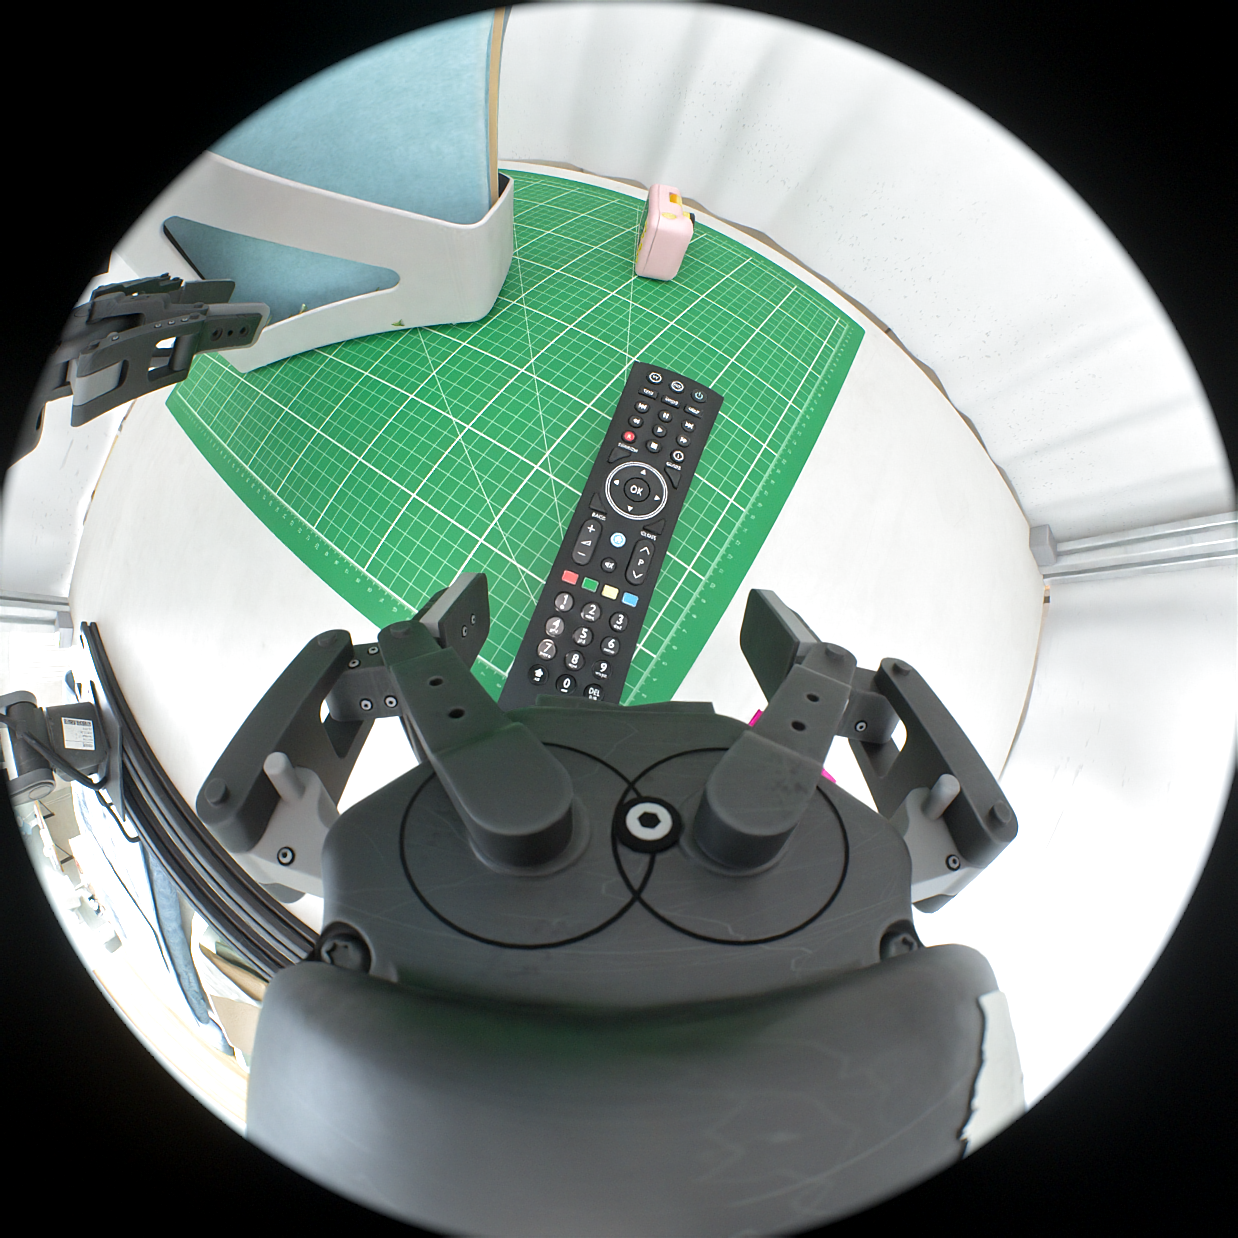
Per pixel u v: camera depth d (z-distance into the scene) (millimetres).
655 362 216
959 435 271
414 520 193
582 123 141
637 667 210
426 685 57
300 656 67
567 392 207
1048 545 259
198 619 165
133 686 142
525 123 140
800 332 237
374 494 189
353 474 187
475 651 114
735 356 225
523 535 202
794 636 94
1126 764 101
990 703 267
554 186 209
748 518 222
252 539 176
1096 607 211
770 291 235
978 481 273
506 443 202
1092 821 119
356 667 75
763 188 179
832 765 231
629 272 216
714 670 219
